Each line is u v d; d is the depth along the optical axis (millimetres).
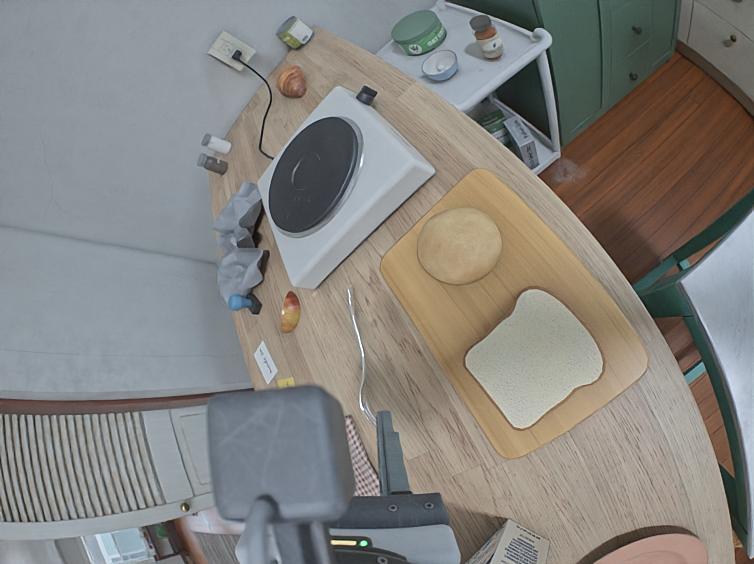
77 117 400
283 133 553
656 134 772
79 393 488
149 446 693
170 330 861
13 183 339
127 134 558
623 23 445
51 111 319
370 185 323
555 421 229
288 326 444
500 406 249
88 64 313
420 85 366
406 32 610
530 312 244
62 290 559
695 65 566
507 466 259
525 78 765
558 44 506
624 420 202
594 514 196
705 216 664
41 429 393
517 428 237
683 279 172
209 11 417
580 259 244
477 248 251
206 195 916
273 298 495
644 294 286
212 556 2755
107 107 451
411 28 602
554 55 539
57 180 476
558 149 895
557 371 225
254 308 503
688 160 692
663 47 557
